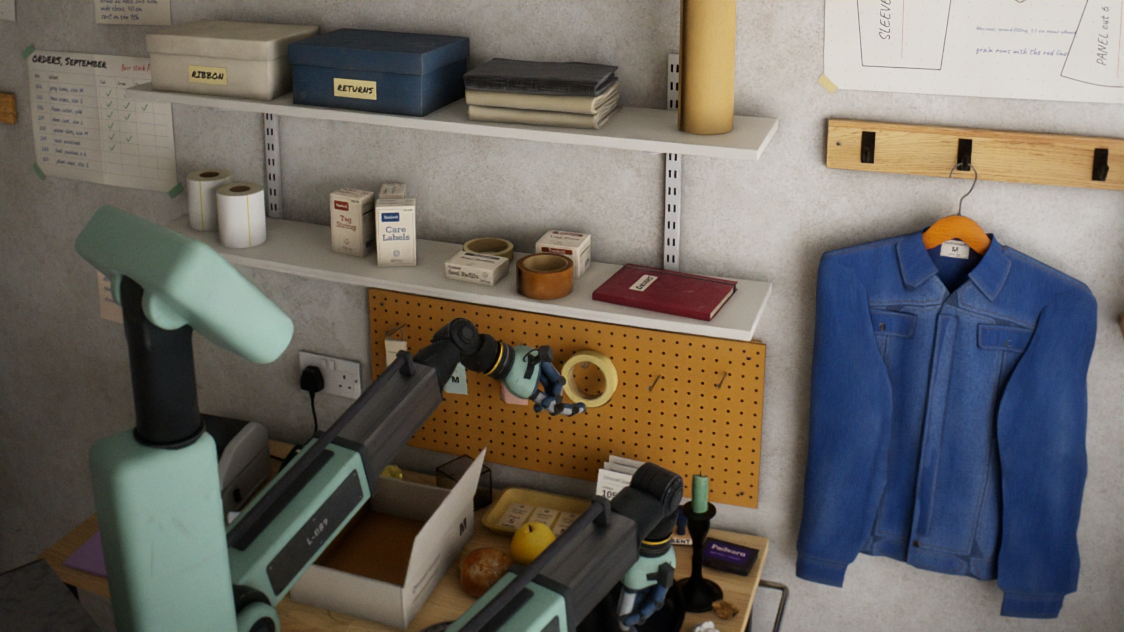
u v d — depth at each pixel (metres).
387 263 1.952
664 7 1.916
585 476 2.062
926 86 1.801
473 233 2.083
